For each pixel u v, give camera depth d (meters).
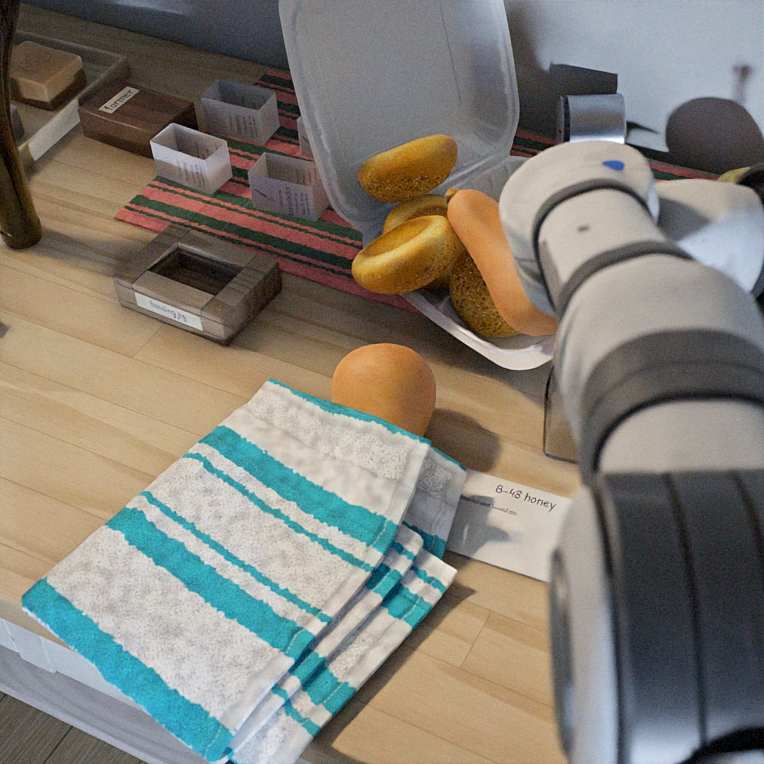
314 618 0.736
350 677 0.717
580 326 0.324
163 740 1.316
